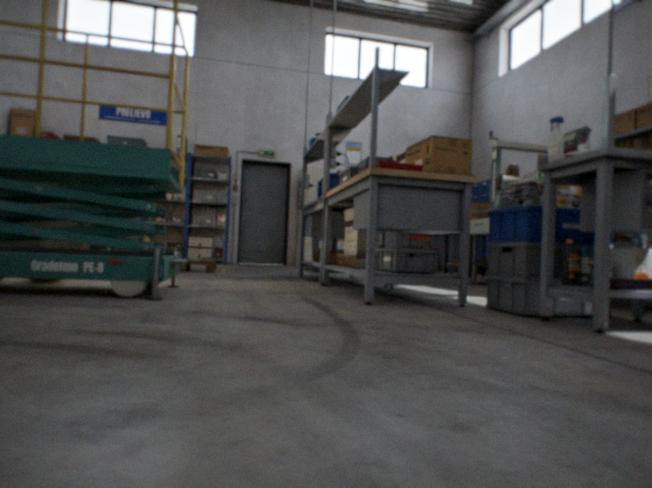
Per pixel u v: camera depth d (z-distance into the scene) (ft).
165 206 27.118
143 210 8.610
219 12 27.943
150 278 8.328
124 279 8.229
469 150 9.392
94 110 26.307
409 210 9.218
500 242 8.830
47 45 25.797
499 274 8.813
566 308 8.227
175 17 8.478
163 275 8.384
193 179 25.726
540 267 8.116
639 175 6.776
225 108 27.961
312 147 16.006
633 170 6.883
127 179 8.638
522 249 8.201
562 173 7.469
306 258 27.317
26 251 7.970
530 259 8.072
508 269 8.587
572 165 7.255
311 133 29.145
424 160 9.472
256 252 29.132
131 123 26.746
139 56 26.885
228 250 27.908
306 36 29.141
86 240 8.369
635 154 6.561
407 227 9.204
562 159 7.316
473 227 16.624
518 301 8.243
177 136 25.803
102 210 8.586
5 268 7.808
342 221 16.442
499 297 8.831
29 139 7.906
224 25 28.001
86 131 26.200
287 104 28.820
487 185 26.362
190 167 25.494
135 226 8.560
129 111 26.715
